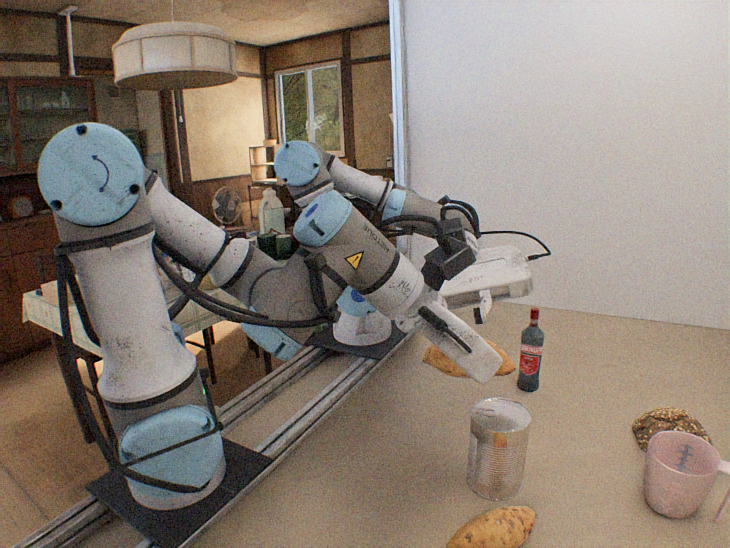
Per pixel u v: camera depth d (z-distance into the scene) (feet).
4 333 8.135
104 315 1.048
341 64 14.741
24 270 8.446
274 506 1.716
